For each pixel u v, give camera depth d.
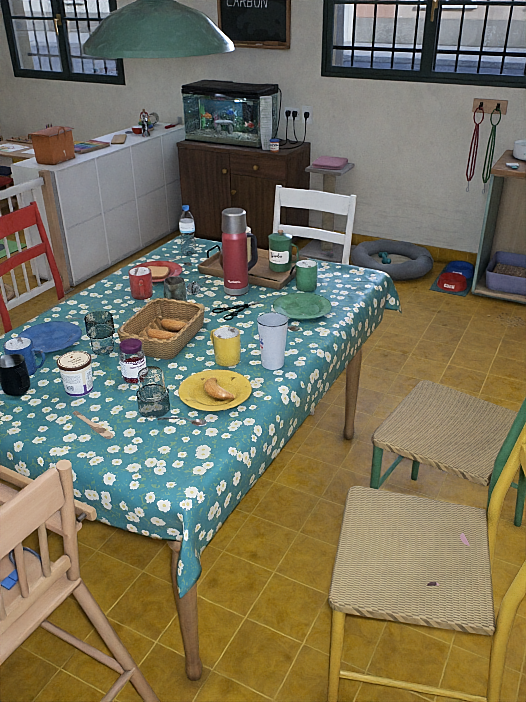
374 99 4.216
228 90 4.285
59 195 3.893
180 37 1.553
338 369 2.085
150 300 2.279
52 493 1.261
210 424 1.650
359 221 4.656
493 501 1.746
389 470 2.271
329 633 1.983
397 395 3.089
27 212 2.791
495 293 3.937
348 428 2.772
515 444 1.660
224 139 4.478
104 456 1.543
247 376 1.844
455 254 4.423
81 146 4.243
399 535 1.717
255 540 2.311
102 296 2.311
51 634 1.991
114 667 1.704
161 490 1.431
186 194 4.743
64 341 2.019
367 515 1.781
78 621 2.030
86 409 1.713
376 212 4.564
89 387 1.768
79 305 2.249
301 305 2.219
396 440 2.063
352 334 2.136
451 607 1.521
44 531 1.282
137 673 1.661
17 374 1.733
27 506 1.208
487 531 1.731
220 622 2.021
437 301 3.959
